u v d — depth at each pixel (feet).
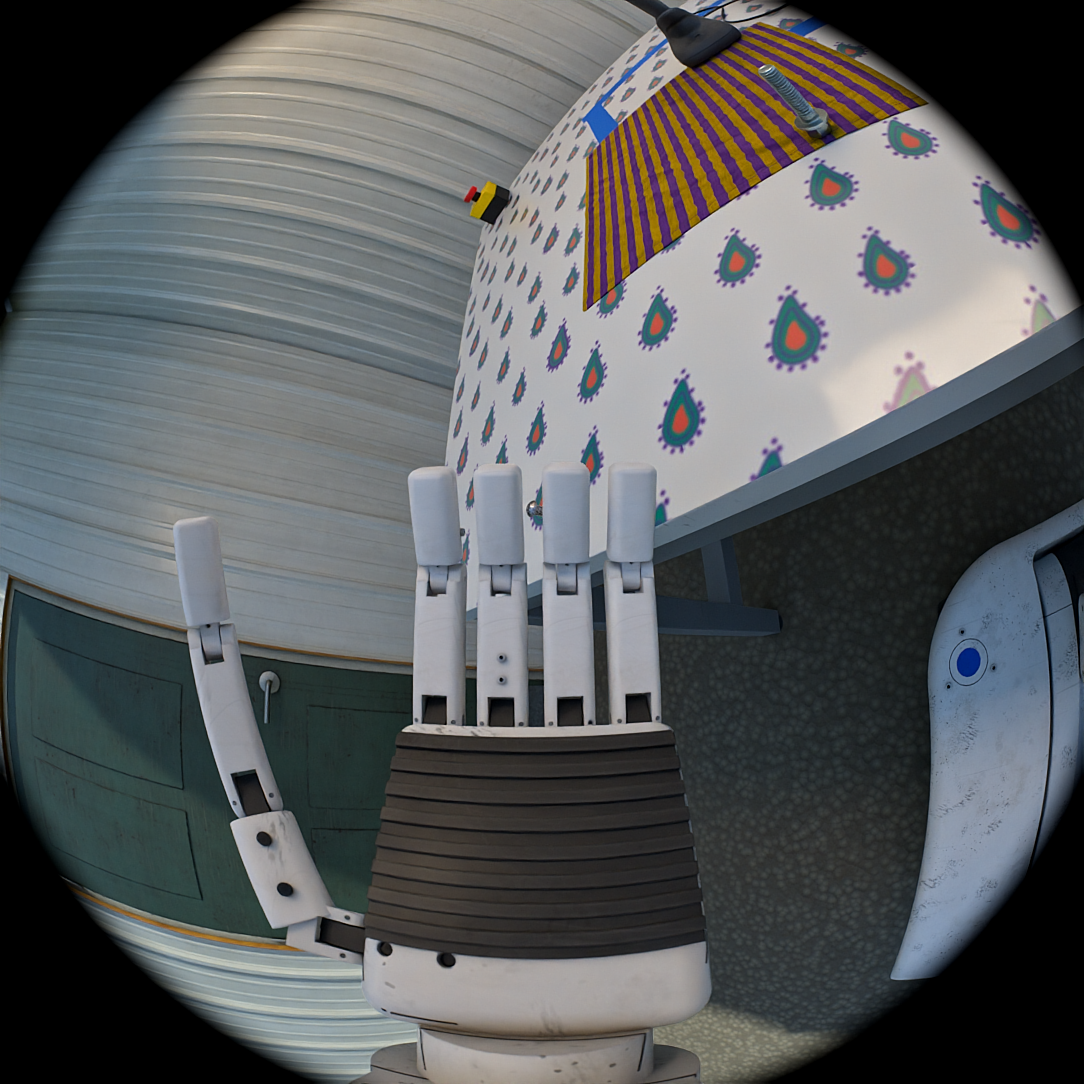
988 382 0.242
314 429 4.181
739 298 0.539
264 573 3.427
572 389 0.937
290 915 0.176
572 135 1.413
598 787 0.283
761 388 0.497
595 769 0.291
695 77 0.632
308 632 3.553
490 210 2.137
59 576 2.004
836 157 0.338
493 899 0.209
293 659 3.385
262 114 1.463
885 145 0.247
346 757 3.331
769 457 0.477
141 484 2.843
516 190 2.002
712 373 0.578
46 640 1.728
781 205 0.455
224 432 3.535
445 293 3.917
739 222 0.538
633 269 0.796
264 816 0.232
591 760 0.303
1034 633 0.574
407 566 4.358
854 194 0.331
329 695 3.468
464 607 0.425
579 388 0.910
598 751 0.307
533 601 1.268
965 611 0.841
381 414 4.726
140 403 2.942
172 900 1.589
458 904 0.201
